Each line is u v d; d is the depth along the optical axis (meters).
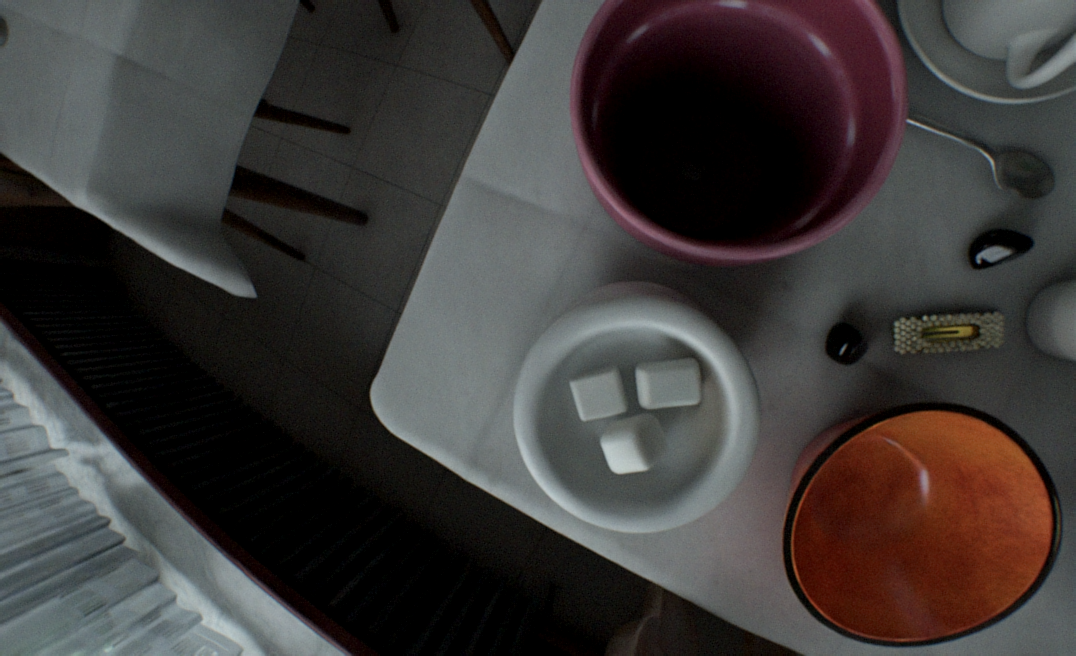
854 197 0.148
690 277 0.281
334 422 1.266
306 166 1.229
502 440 0.324
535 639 1.068
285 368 1.302
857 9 0.141
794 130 0.212
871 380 0.255
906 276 0.244
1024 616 0.235
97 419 0.722
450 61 1.087
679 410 0.172
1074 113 0.210
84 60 0.443
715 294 0.278
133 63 0.442
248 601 0.630
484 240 0.315
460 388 0.329
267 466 0.995
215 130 0.588
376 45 1.141
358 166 1.180
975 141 0.214
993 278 0.229
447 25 1.081
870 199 0.144
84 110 0.446
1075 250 0.215
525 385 0.169
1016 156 0.215
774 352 0.270
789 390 0.269
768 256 0.156
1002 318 0.225
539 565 1.129
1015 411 0.230
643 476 0.177
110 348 1.061
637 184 0.272
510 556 1.149
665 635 0.332
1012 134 0.219
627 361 0.175
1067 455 0.224
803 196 0.193
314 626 0.593
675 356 0.170
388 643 0.689
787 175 0.222
